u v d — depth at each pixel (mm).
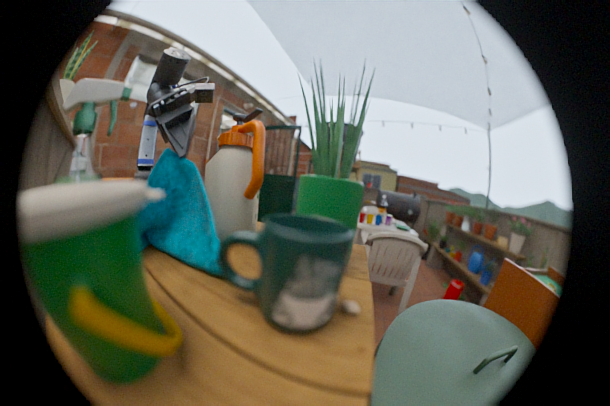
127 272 54
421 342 150
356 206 223
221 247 144
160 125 186
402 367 117
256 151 261
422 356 123
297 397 63
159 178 191
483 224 1049
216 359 83
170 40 694
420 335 164
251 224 335
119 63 394
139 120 892
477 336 103
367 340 117
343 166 227
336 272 116
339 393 66
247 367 84
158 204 198
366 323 140
